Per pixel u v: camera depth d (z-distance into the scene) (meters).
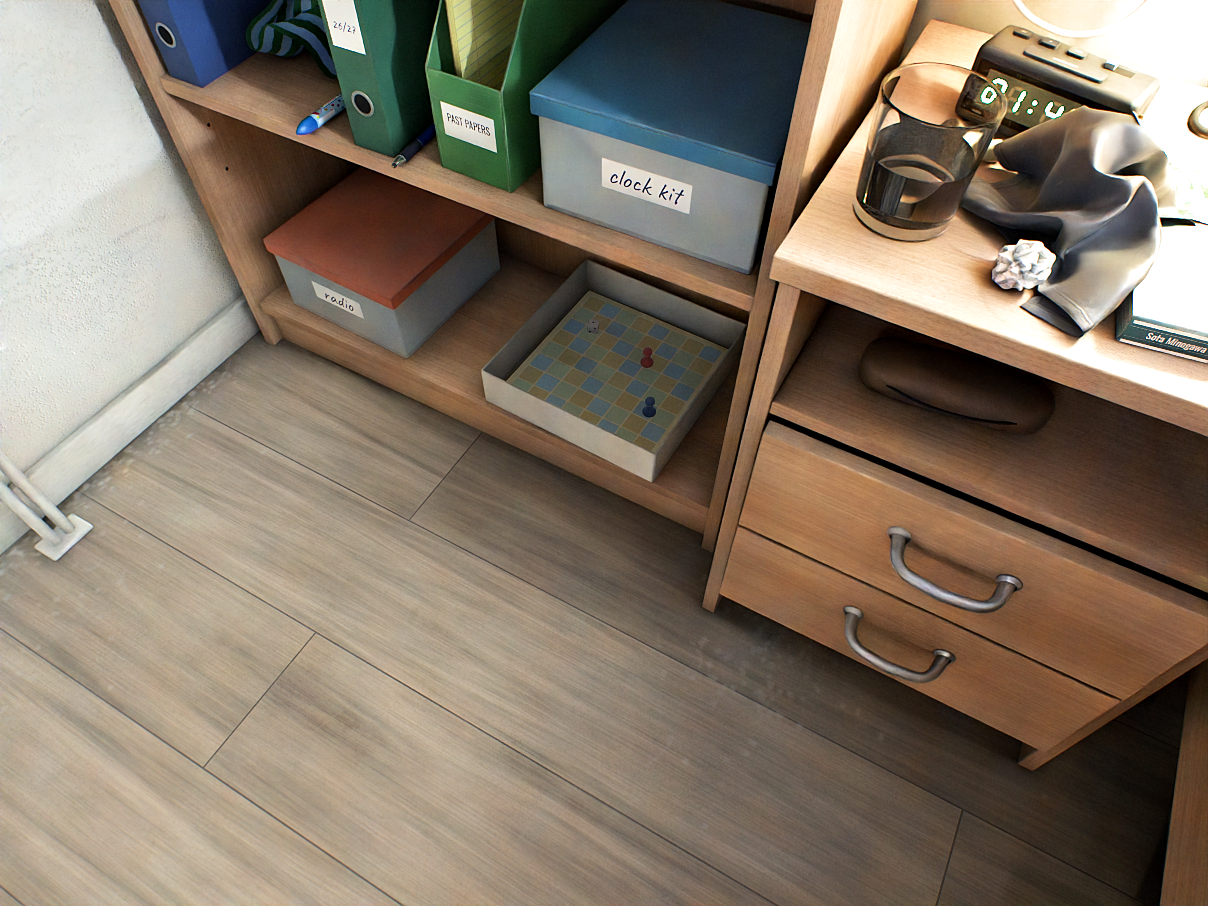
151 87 0.965
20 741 0.931
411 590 1.052
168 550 1.083
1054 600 0.676
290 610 1.033
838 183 0.614
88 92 0.948
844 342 0.747
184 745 0.931
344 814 0.889
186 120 1.010
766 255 0.692
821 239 0.574
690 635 1.020
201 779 0.909
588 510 1.129
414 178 0.856
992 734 0.951
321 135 0.888
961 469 0.662
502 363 1.123
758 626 1.028
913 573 0.685
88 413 1.122
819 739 0.945
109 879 0.848
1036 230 0.558
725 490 0.971
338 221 1.168
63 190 0.968
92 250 1.031
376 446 1.191
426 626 1.022
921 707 0.969
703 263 0.769
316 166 1.233
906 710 0.966
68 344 1.054
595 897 0.844
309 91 0.941
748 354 0.788
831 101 0.607
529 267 1.299
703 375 1.147
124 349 1.131
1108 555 0.745
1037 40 0.623
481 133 0.792
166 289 1.153
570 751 0.933
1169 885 0.635
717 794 0.907
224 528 1.104
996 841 0.881
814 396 0.707
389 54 0.798
